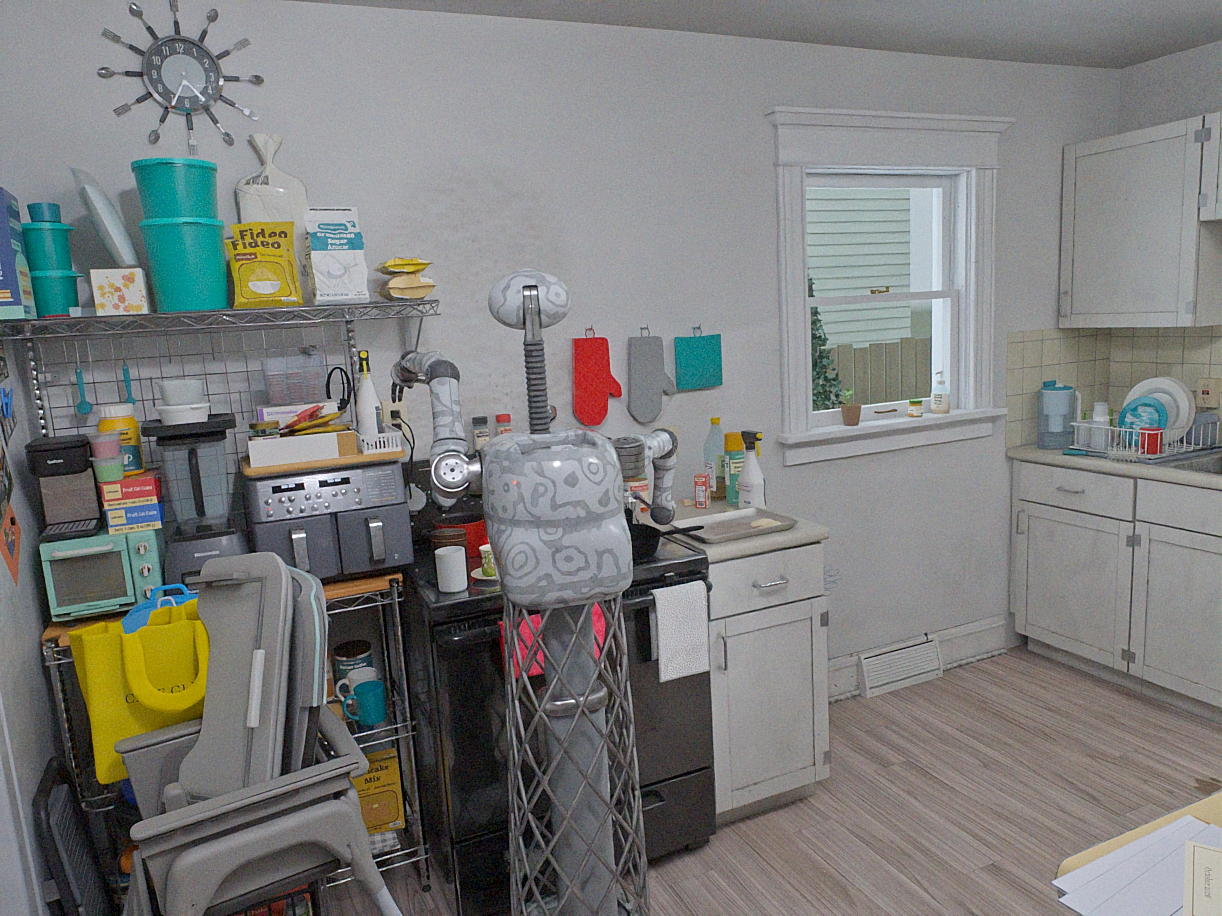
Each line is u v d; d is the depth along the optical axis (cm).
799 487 329.4
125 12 222.2
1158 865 97.6
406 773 280.0
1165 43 333.7
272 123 239.4
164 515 219.9
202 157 233.6
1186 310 323.1
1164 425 334.5
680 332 299.9
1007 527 378.1
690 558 235.1
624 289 289.1
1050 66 353.5
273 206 234.5
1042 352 372.5
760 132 302.5
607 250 284.8
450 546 232.3
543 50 267.6
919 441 348.6
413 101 253.9
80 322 222.3
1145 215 333.3
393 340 260.5
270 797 150.4
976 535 371.0
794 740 265.8
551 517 156.9
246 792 150.4
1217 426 338.9
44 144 218.9
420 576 232.6
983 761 296.4
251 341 244.5
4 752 166.4
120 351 231.6
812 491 332.1
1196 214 315.7
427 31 252.9
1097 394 390.1
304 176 244.5
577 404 282.9
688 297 299.4
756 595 252.2
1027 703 335.8
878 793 281.0
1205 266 320.6
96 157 223.7
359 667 252.4
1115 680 347.9
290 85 240.0
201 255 211.4
